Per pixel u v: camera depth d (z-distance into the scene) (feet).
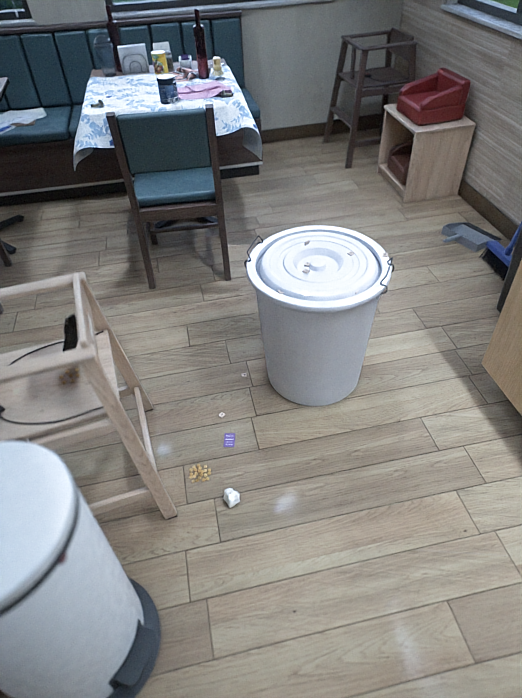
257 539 5.134
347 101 12.580
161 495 5.076
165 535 5.206
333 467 5.718
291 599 4.701
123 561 5.028
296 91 12.157
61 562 2.942
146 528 5.271
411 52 10.391
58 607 3.067
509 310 5.619
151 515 5.376
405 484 5.527
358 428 6.106
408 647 4.385
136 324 7.728
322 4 11.066
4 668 3.139
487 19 8.713
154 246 9.374
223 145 10.721
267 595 4.735
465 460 5.723
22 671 3.237
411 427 6.087
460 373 6.707
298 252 5.736
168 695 4.202
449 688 4.166
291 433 6.090
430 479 5.561
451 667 4.270
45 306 8.150
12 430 4.236
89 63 10.586
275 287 5.305
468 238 8.849
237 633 4.513
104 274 8.758
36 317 7.948
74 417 4.305
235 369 6.927
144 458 4.699
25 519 2.931
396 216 9.827
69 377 4.666
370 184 10.879
